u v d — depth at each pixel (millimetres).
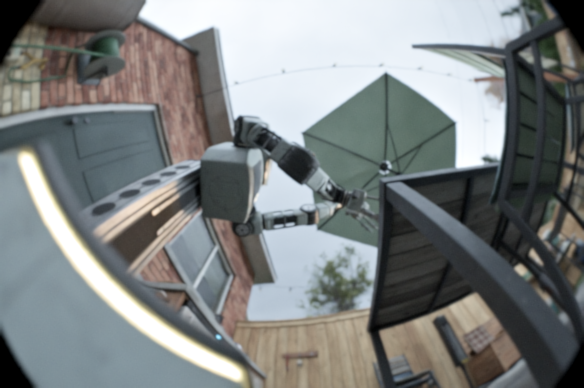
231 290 2748
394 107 1750
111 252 71
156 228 398
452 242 244
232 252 3125
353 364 1699
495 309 130
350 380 1501
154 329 71
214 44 2291
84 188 801
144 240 349
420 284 726
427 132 1844
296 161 487
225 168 598
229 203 646
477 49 217
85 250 56
